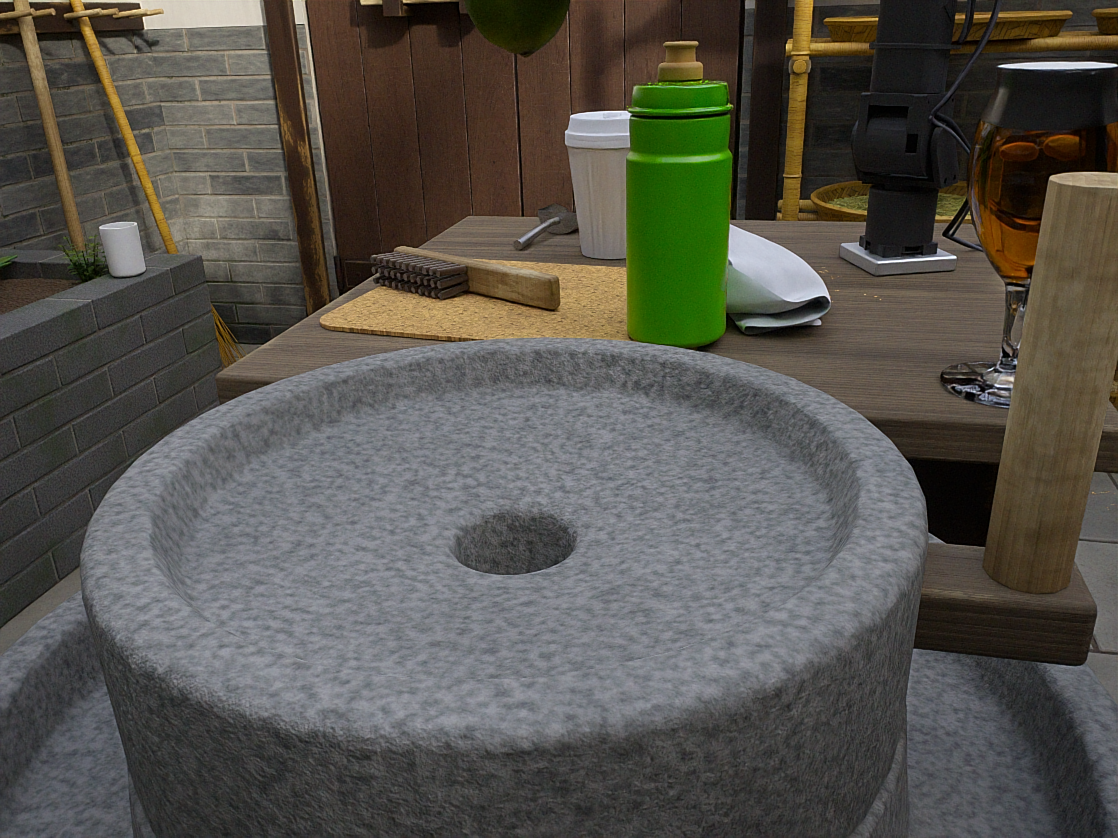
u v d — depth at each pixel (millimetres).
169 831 283
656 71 2437
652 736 226
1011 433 304
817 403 395
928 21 777
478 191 2675
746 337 715
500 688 234
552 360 472
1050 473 297
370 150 2702
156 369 1997
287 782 235
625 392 462
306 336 752
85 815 378
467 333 733
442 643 293
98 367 1827
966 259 910
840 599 265
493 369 473
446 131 2628
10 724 395
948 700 424
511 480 409
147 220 2767
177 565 322
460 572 346
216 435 389
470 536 386
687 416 438
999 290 809
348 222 2806
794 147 1938
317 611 310
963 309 763
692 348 683
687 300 660
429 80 2583
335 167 2747
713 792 240
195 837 269
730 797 244
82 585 289
